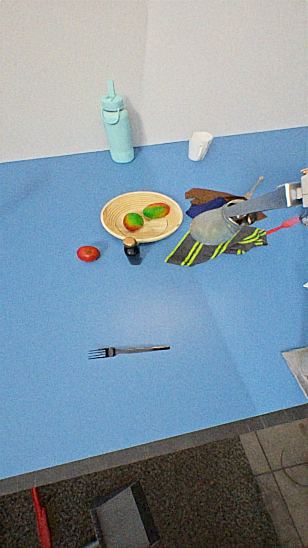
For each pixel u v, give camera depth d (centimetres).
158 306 51.5
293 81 70.3
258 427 40.0
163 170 76.7
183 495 84.1
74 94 61.6
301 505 82.6
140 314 50.5
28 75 55.2
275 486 85.3
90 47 52.1
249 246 57.3
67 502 83.3
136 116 71.7
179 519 80.9
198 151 74.1
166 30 51.8
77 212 66.8
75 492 84.7
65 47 51.2
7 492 35.8
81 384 43.4
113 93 57.6
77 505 82.9
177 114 73.9
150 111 71.0
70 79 57.8
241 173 75.7
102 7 46.1
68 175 75.6
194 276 55.5
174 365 45.0
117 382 43.5
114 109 59.1
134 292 53.3
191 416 40.6
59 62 53.8
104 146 81.0
